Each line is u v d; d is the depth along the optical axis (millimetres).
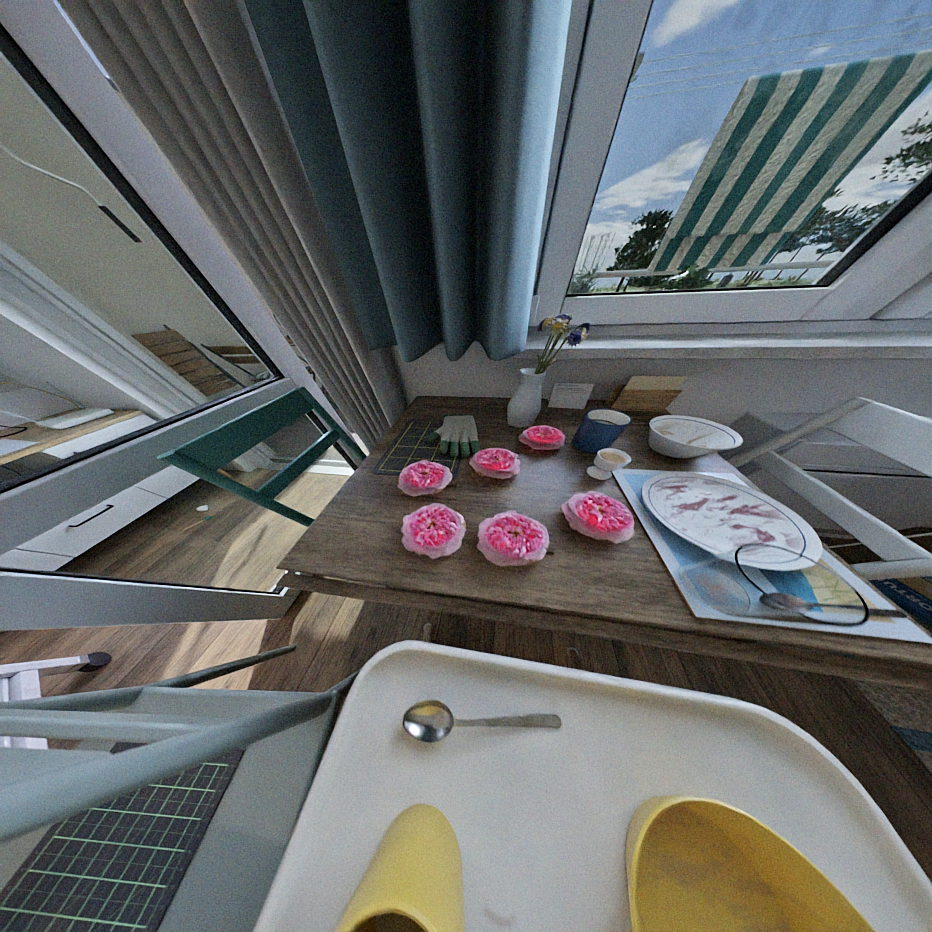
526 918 133
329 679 689
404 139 277
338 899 140
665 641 242
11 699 552
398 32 237
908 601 763
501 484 408
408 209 311
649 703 198
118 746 350
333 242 352
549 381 653
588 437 437
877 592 252
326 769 170
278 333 647
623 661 696
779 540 292
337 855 150
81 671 688
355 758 181
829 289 437
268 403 527
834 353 426
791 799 160
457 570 289
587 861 146
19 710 269
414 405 689
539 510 359
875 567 375
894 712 595
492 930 131
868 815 149
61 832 295
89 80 330
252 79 259
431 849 131
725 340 481
